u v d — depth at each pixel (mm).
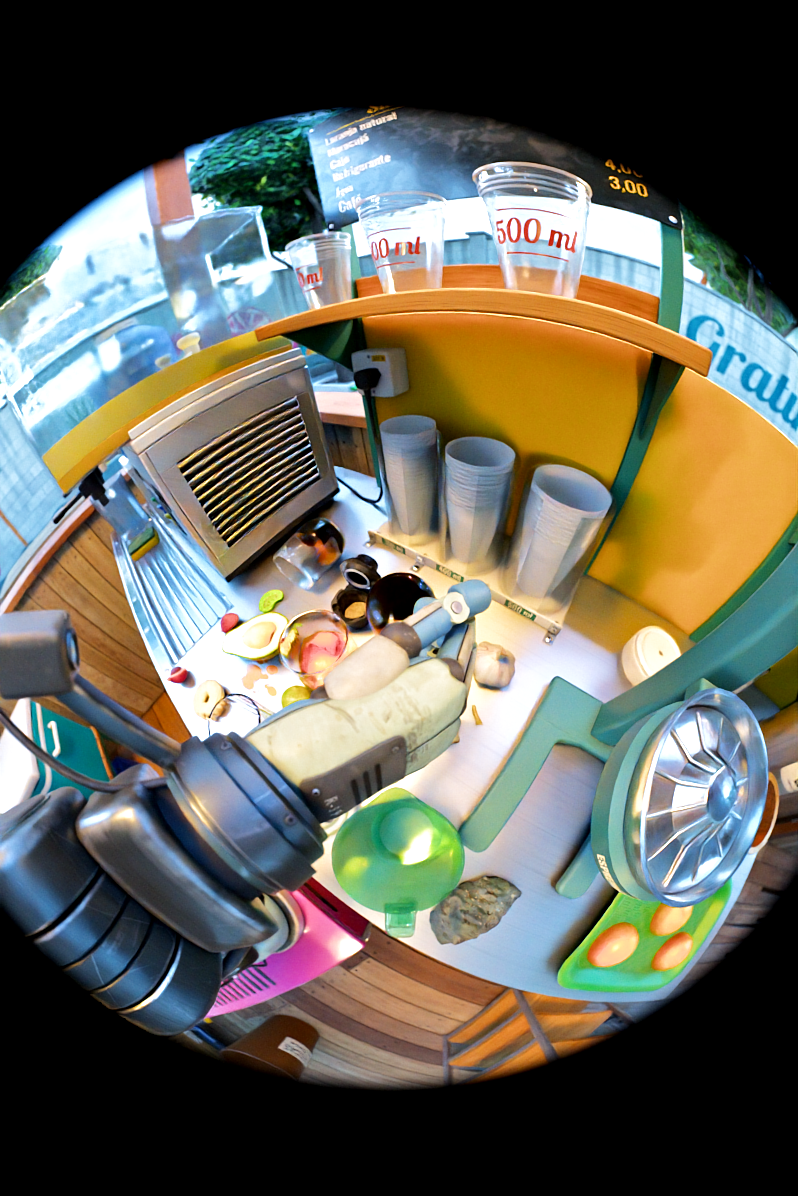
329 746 83
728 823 51
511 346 251
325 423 677
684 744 94
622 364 181
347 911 379
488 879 203
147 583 550
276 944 227
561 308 98
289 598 466
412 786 288
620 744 126
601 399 230
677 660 162
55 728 554
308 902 346
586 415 258
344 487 637
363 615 396
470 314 243
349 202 132
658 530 283
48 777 393
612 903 135
